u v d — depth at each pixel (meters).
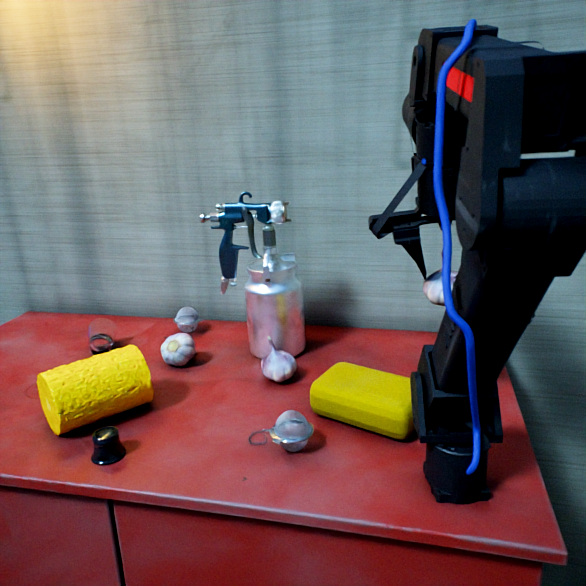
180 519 0.609
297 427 0.666
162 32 0.916
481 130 0.326
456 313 0.421
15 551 0.689
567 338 0.920
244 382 0.813
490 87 0.319
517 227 0.333
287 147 0.927
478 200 0.335
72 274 1.112
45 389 0.688
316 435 0.675
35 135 1.032
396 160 0.892
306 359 0.879
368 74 0.861
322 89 0.884
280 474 0.607
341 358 0.877
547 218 0.329
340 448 0.648
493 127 0.322
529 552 0.500
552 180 0.329
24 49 0.983
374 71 0.858
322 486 0.585
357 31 0.846
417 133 0.577
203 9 0.889
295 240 0.977
